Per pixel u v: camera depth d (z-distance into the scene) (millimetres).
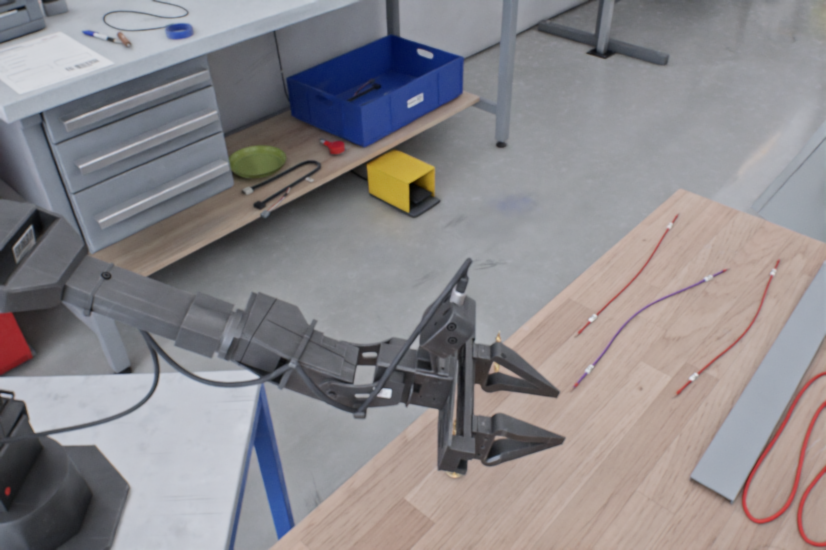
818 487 710
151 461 904
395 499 701
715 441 747
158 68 1625
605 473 725
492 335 2141
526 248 2487
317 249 2483
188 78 1707
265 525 1646
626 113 3307
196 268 2399
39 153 1563
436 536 670
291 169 2502
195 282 2340
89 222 1701
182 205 1886
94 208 1696
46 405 975
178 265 2412
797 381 813
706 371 836
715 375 831
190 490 870
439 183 2829
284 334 625
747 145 3065
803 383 820
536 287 2319
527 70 3700
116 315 591
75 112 1559
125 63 1561
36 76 1507
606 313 915
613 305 928
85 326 2174
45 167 1587
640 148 3046
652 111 3322
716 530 674
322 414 1903
